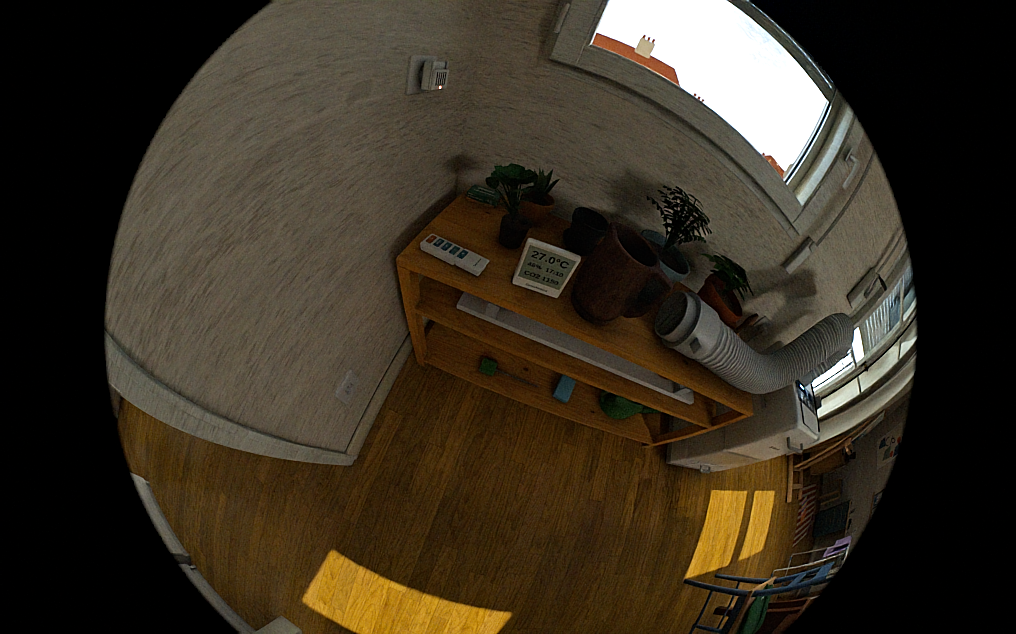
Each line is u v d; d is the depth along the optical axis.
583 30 0.230
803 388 0.439
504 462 0.818
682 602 0.500
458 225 0.554
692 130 0.353
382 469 0.699
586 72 0.341
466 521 0.677
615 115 0.412
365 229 0.402
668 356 0.504
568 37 0.255
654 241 0.565
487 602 0.510
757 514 0.803
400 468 0.719
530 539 0.681
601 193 0.600
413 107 0.319
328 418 0.483
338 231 0.331
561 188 0.630
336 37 0.085
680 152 0.417
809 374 0.425
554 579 0.599
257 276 0.200
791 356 0.397
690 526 0.765
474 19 0.227
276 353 0.275
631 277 0.373
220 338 0.157
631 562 0.658
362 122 0.242
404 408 0.831
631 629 0.435
